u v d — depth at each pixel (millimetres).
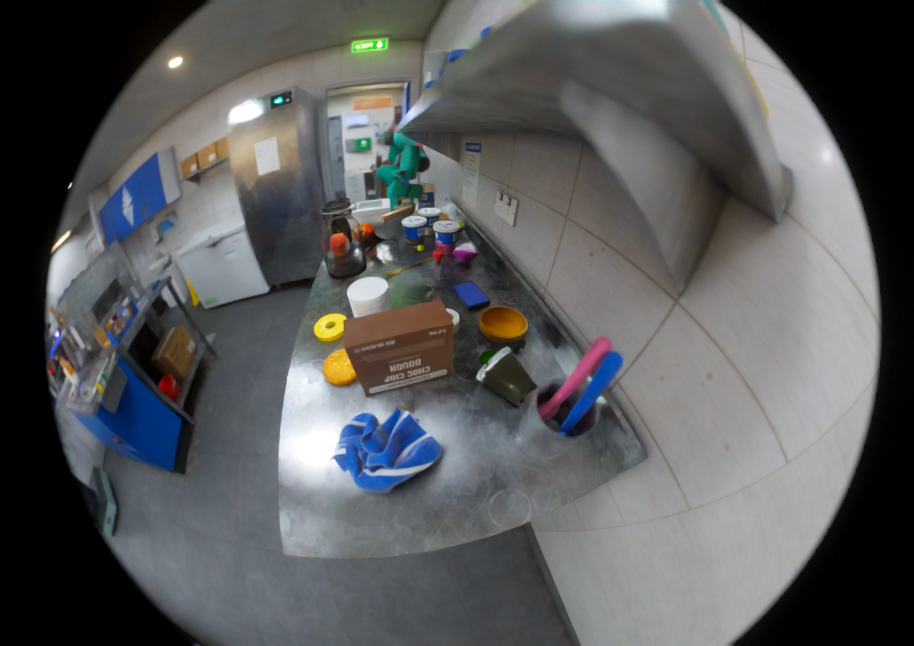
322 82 1230
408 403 447
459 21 533
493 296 714
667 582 162
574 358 479
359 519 278
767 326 121
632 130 88
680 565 159
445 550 807
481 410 447
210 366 1339
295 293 2117
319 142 1703
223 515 615
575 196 417
